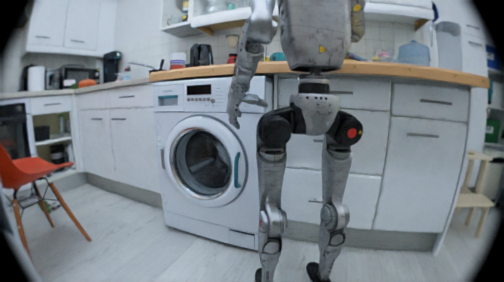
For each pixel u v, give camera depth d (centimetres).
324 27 50.7
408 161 79.8
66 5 139.1
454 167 71.8
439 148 73.7
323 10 49.5
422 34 111.5
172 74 97.2
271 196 67.0
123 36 200.4
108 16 191.0
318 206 97.5
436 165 75.2
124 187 152.9
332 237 67.4
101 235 102.2
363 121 84.2
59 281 61.0
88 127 151.1
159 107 102.3
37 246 77.0
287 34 52.2
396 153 81.3
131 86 125.5
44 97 124.6
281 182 65.2
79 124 156.3
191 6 136.3
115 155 142.6
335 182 67.1
